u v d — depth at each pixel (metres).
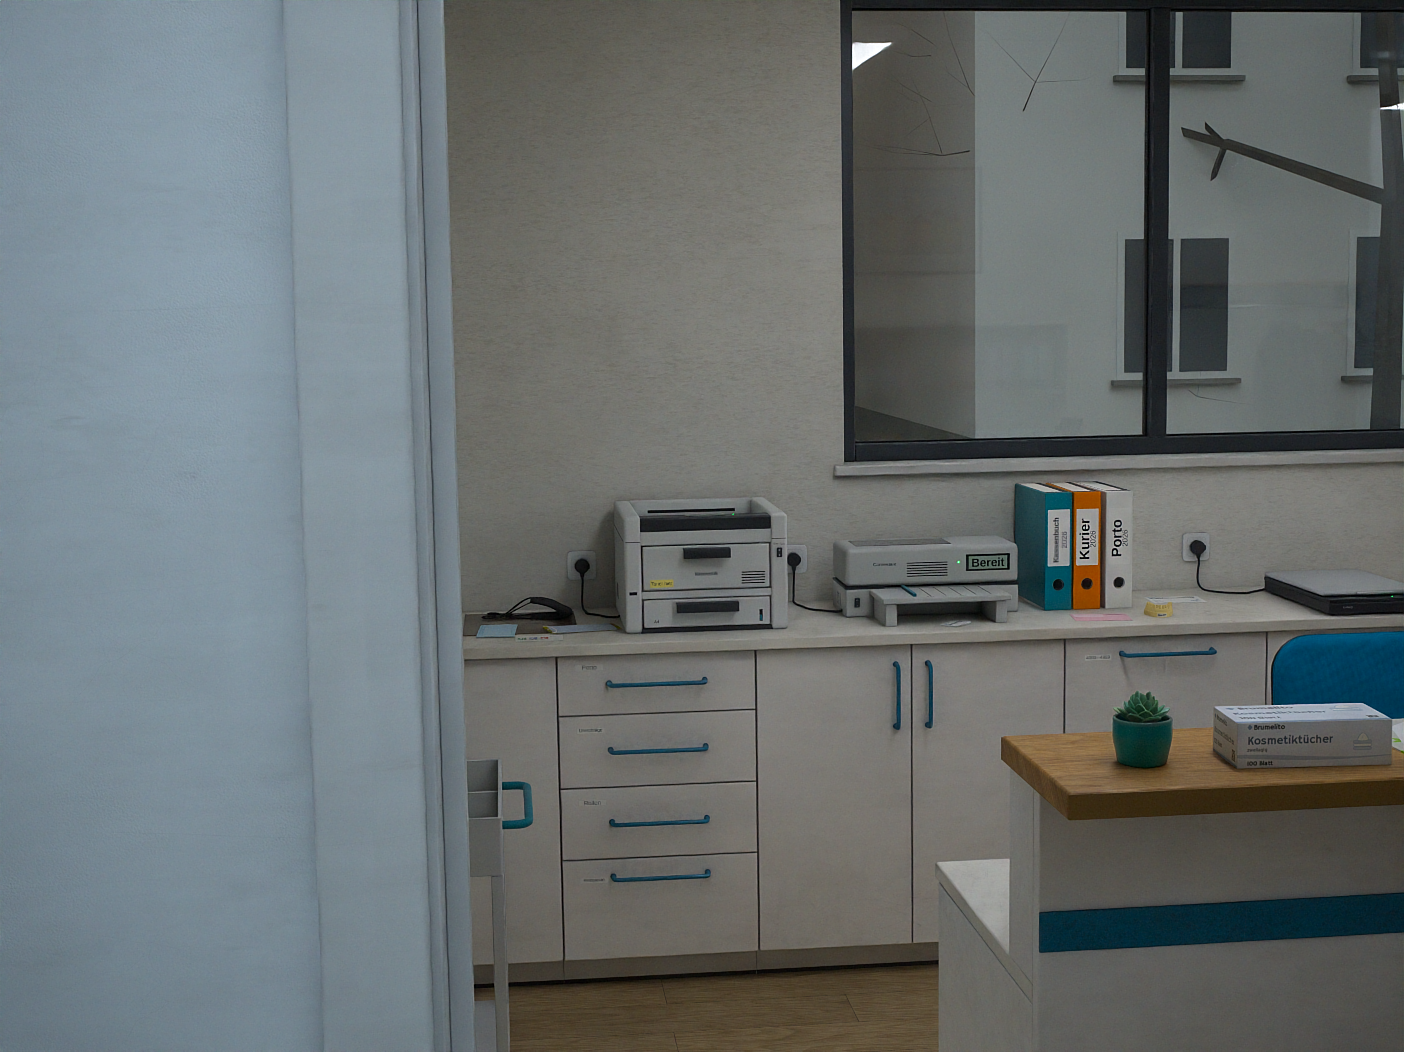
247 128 0.847
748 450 5.241
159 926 0.883
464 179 5.081
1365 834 2.740
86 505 0.858
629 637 4.762
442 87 0.897
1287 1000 2.756
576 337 5.158
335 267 0.844
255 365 0.859
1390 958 2.766
